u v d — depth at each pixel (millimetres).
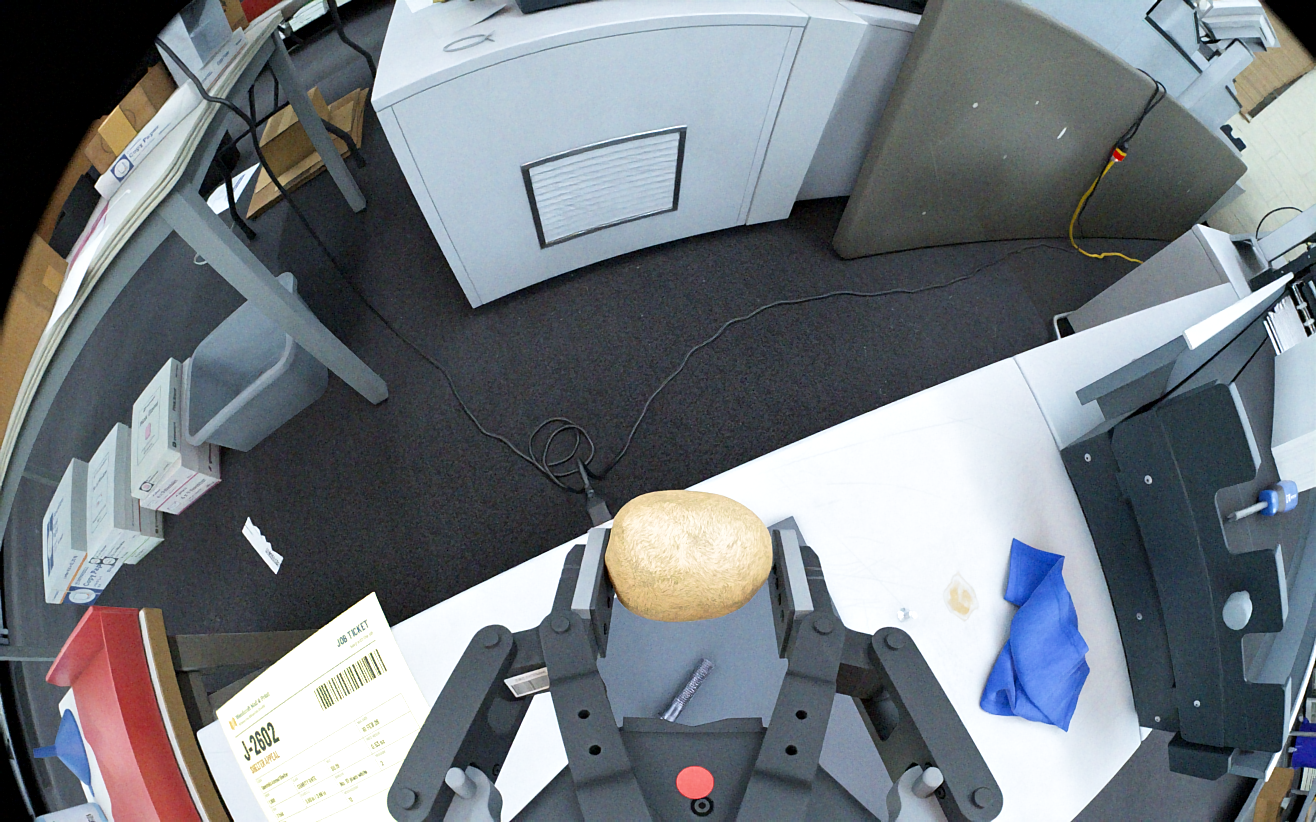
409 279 866
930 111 588
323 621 746
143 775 126
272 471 760
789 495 290
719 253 977
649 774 92
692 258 965
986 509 310
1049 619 275
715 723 104
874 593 289
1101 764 301
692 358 930
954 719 103
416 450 826
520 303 896
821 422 950
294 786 210
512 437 859
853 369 980
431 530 812
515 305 894
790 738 94
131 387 650
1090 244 1246
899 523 298
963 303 1063
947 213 931
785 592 137
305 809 209
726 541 132
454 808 85
